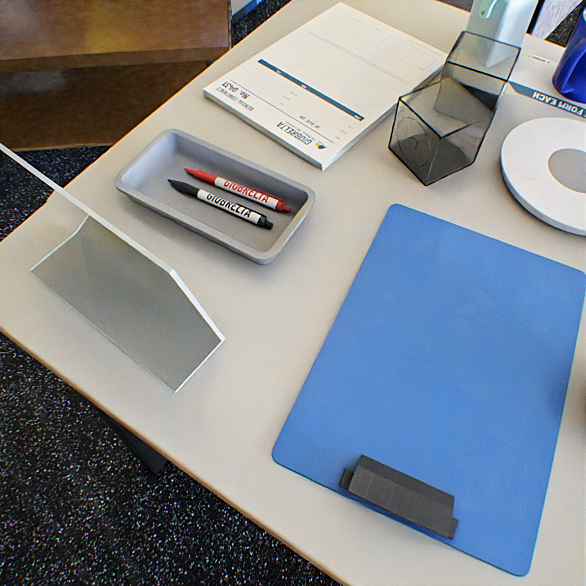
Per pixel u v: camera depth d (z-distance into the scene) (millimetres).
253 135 668
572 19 2192
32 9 1348
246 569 1052
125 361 496
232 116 686
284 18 814
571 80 705
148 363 496
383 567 406
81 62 1259
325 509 429
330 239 581
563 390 488
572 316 532
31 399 1232
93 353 499
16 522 1083
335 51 750
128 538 1076
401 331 518
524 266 564
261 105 682
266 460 450
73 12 1341
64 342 505
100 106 1561
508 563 407
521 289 548
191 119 682
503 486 439
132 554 1059
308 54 745
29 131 1497
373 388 485
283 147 657
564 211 590
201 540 1079
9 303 526
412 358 502
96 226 435
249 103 683
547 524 426
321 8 833
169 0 1377
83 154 1677
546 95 729
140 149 650
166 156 634
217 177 608
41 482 1130
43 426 1198
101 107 1559
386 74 724
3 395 1235
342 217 598
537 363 502
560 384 491
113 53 1249
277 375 493
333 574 404
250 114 672
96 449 1174
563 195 603
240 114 678
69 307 526
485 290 546
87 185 615
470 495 435
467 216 604
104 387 481
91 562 1048
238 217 589
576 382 496
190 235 579
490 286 549
